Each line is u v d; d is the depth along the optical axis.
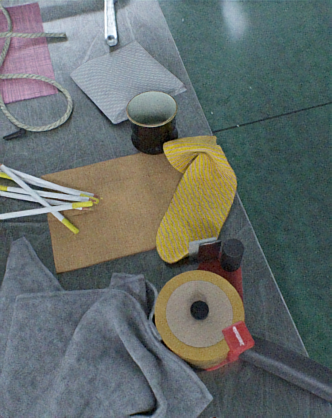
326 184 1.602
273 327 0.552
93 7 0.882
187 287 0.525
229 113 1.791
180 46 2.000
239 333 0.495
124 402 0.470
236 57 1.951
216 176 0.666
